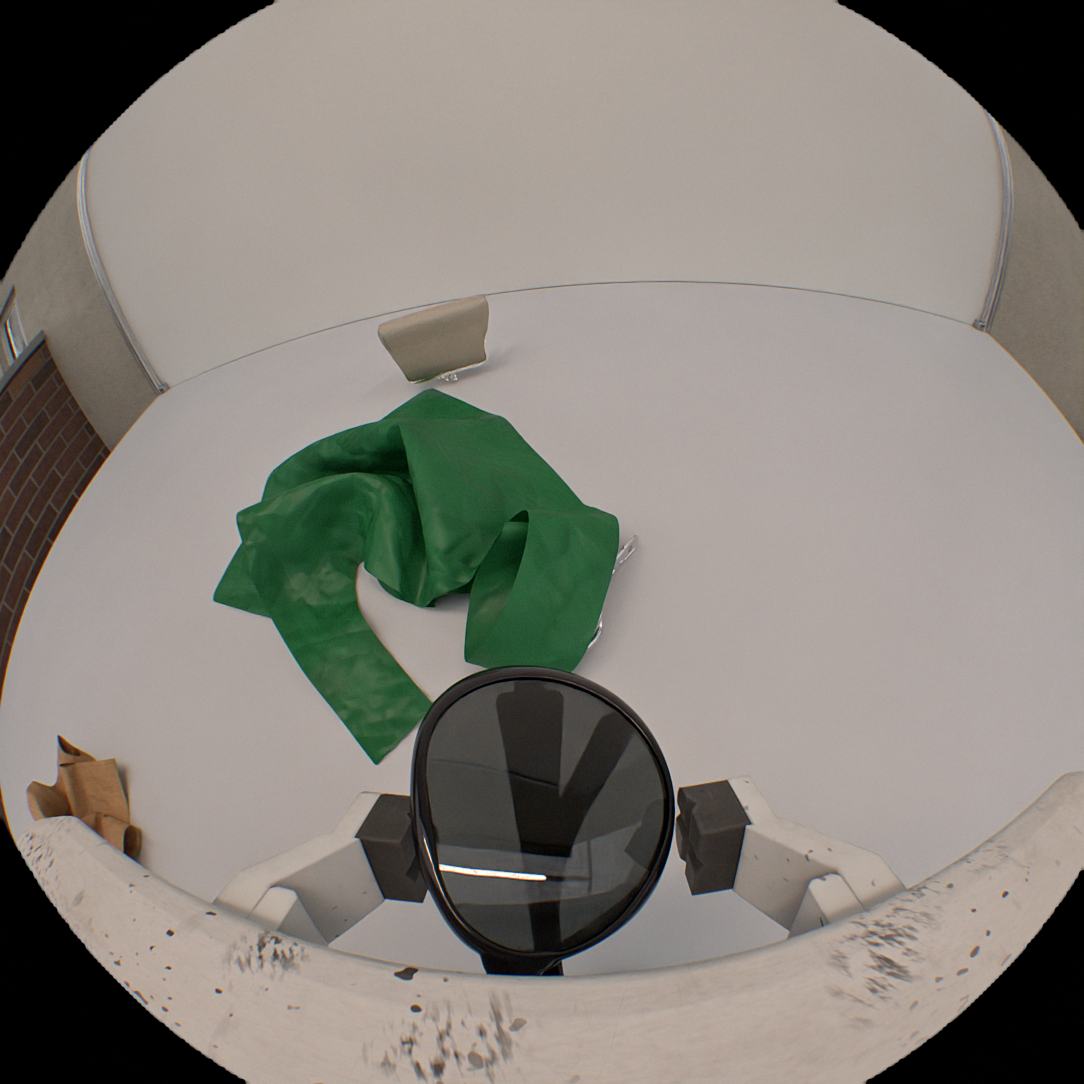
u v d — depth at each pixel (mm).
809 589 265
